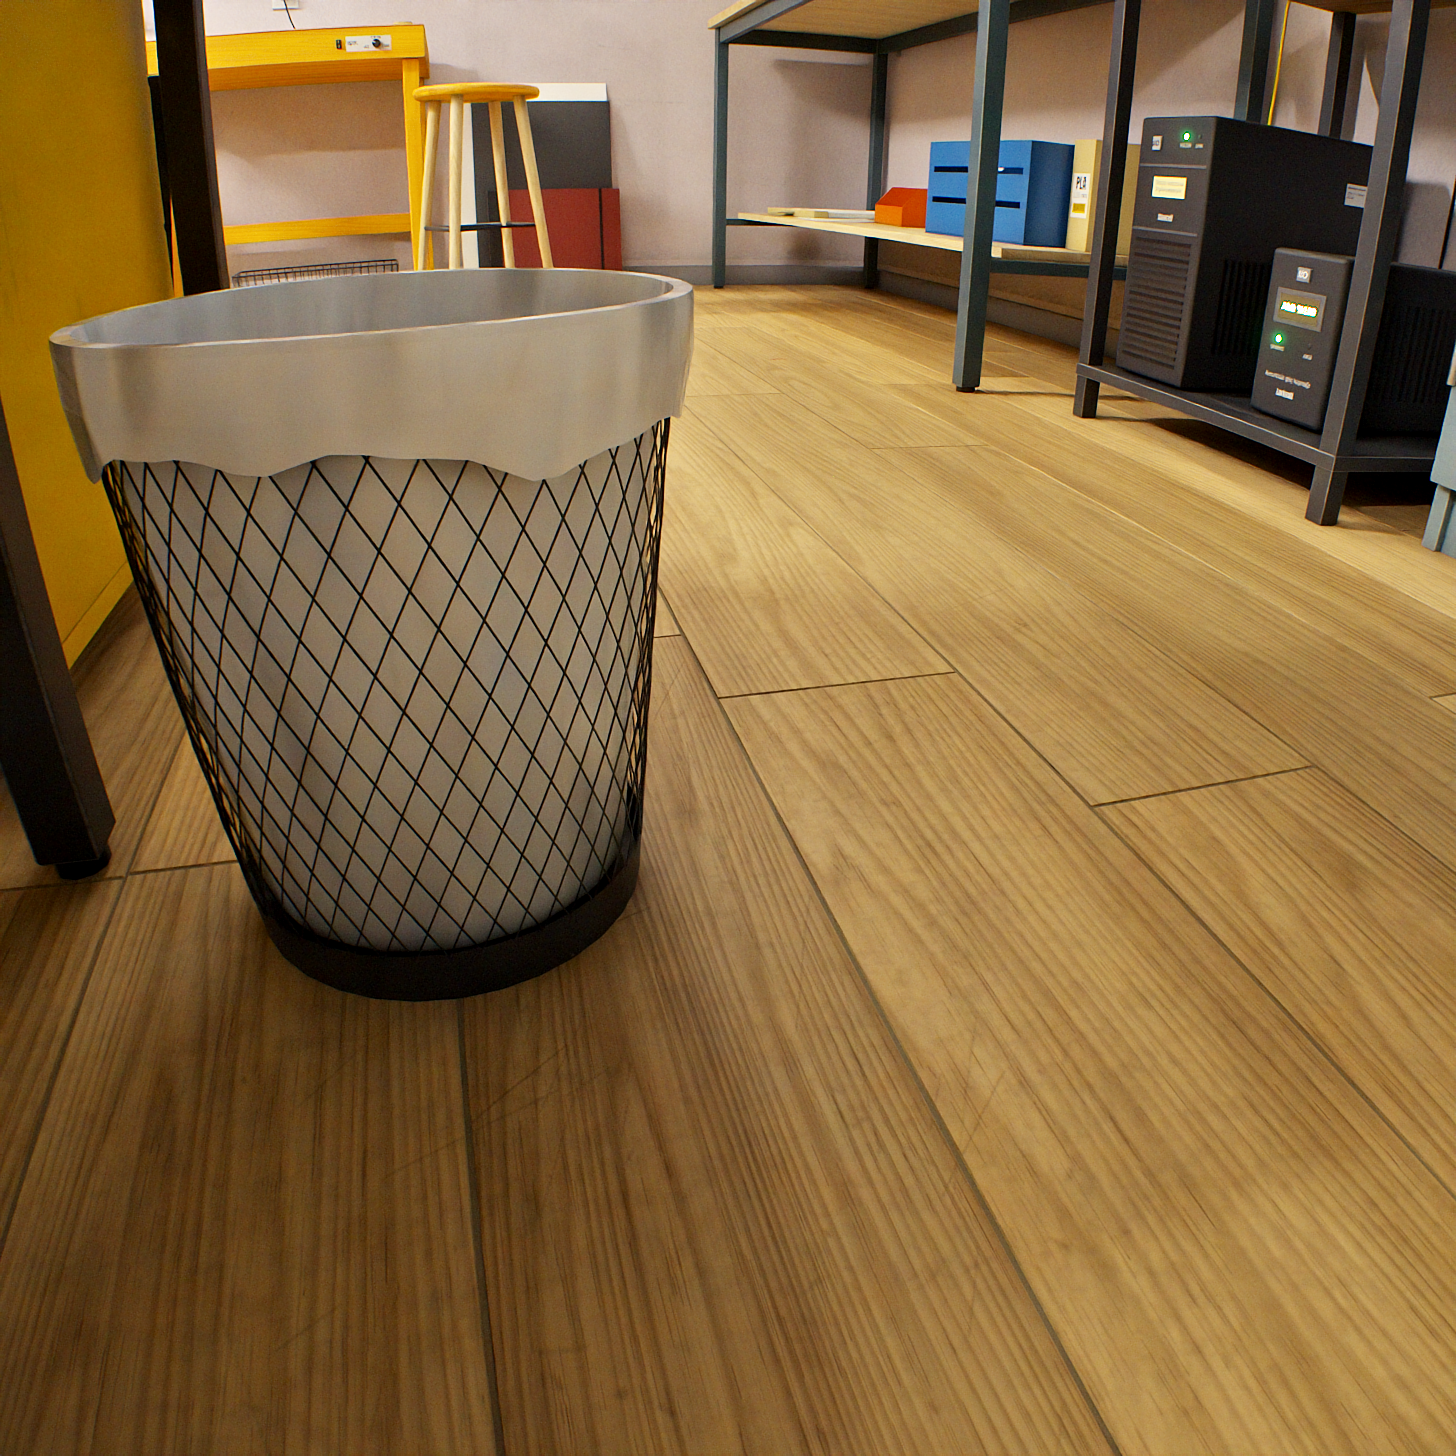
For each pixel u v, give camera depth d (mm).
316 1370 301
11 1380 279
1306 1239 354
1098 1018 465
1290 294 1242
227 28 2732
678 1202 374
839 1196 378
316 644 365
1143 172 1446
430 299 528
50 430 621
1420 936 513
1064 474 1334
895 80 3235
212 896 521
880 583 951
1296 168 1336
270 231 2995
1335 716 742
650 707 726
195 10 786
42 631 473
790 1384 310
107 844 541
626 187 3334
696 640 828
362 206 3117
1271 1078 429
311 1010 453
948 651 823
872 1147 400
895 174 3351
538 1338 320
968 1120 412
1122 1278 344
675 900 538
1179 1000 475
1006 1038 454
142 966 469
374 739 390
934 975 491
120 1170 363
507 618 387
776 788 637
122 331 411
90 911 502
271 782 398
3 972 454
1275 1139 398
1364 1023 457
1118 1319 329
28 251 581
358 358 301
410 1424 289
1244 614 919
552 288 517
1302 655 841
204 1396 287
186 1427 277
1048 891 551
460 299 529
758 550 1023
